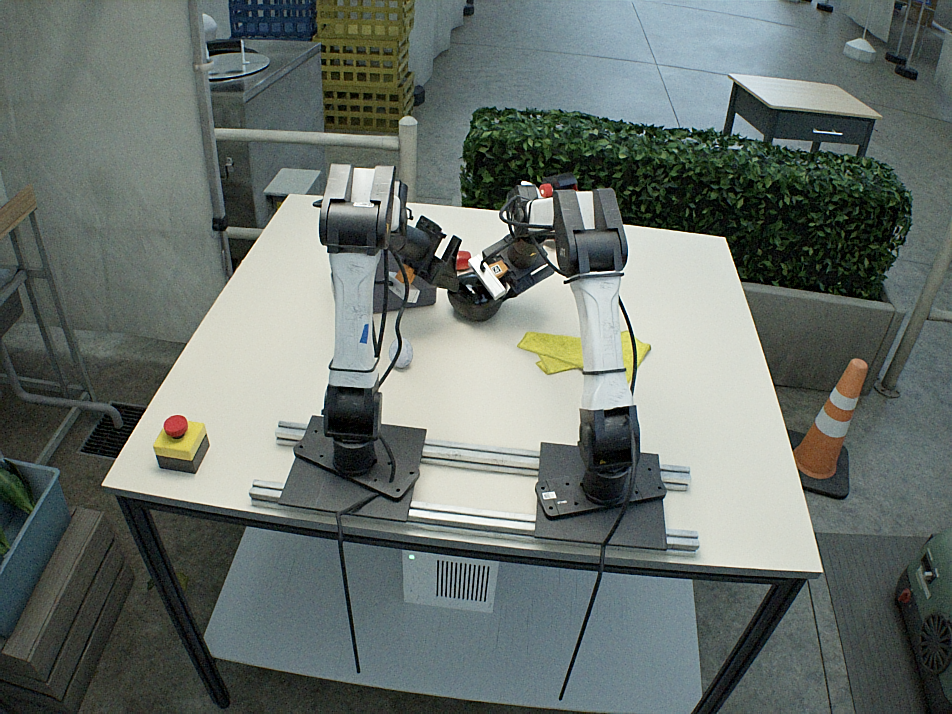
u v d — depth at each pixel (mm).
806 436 2357
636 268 1719
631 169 2399
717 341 1510
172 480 1142
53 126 2108
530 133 2387
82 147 2153
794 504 1164
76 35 1934
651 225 2499
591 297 1040
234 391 1317
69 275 2474
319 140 2411
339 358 1041
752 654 1240
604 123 2514
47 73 2019
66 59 1987
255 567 1744
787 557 1078
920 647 1727
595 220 1090
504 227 1838
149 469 1156
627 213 2460
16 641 1428
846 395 2169
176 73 1973
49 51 1968
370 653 1585
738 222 2459
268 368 1372
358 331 1025
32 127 2131
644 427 1297
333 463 1125
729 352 1482
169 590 1320
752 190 2346
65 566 1608
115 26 1889
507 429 1278
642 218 2449
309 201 1906
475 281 1472
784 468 1229
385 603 1691
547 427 1287
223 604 1653
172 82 1993
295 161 3155
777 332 2595
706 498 1171
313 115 3242
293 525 1114
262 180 2872
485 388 1359
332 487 1108
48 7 1868
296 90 3003
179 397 1296
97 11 1854
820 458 2309
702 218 2470
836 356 2625
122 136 2125
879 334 2537
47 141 2142
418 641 1617
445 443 1202
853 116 2710
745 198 2399
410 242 1322
